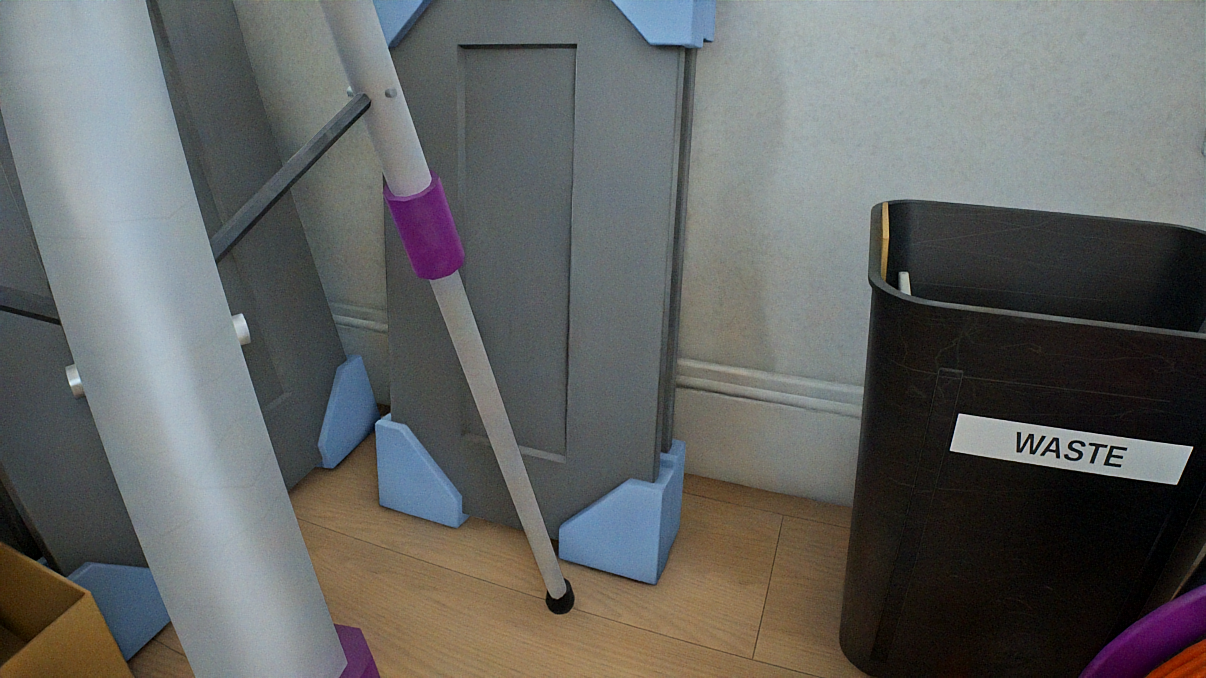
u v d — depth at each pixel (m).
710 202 0.697
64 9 0.080
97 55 0.083
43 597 0.516
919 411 0.438
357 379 0.882
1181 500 0.389
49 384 0.555
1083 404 0.393
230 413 0.092
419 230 0.359
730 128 0.662
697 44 0.562
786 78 0.625
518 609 0.647
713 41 0.638
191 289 0.090
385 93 0.316
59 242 0.083
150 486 0.087
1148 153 0.531
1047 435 0.409
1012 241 0.551
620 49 0.578
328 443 0.832
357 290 0.933
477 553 0.714
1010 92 0.558
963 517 0.457
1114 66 0.519
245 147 0.754
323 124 0.850
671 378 0.670
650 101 0.577
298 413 0.808
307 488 0.816
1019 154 0.573
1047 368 0.393
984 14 0.544
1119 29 0.508
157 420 0.087
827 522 0.729
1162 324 0.518
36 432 0.542
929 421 0.435
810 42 0.606
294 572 0.098
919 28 0.568
